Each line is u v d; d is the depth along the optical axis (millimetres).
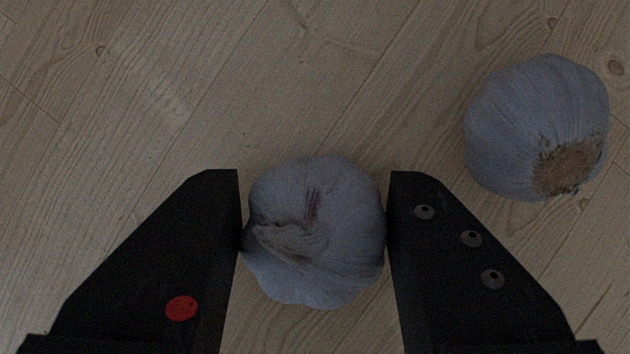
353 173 141
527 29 161
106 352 80
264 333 173
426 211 125
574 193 132
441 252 114
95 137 178
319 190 133
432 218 125
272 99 171
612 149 159
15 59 182
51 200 181
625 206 159
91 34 178
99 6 177
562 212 161
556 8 160
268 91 171
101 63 177
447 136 165
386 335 169
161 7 174
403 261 123
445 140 165
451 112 165
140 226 121
